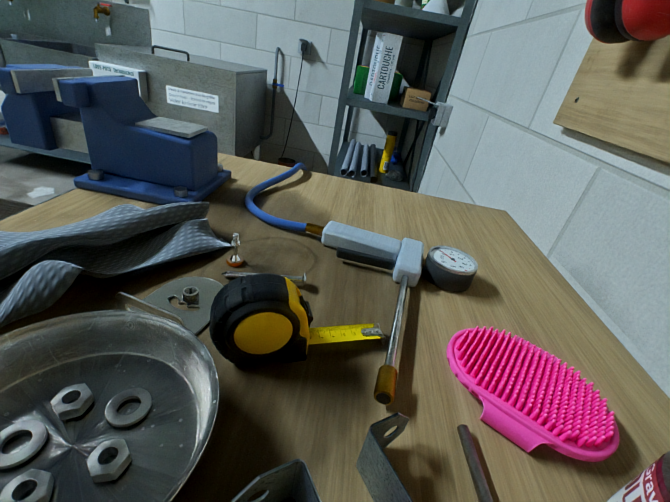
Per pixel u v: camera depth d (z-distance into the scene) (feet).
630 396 0.971
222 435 0.681
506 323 1.170
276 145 8.625
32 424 0.591
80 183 1.467
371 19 5.256
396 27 5.669
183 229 1.191
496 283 1.395
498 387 0.817
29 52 6.347
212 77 5.913
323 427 0.733
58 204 1.339
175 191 1.461
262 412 0.738
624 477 0.753
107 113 1.412
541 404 0.809
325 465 0.666
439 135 4.659
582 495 0.702
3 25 7.882
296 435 0.707
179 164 1.489
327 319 1.030
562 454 0.775
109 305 0.928
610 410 0.913
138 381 0.710
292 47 7.504
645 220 1.208
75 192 1.447
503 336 0.992
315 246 1.400
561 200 1.707
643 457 0.805
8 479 0.531
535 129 2.106
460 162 3.479
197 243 1.176
